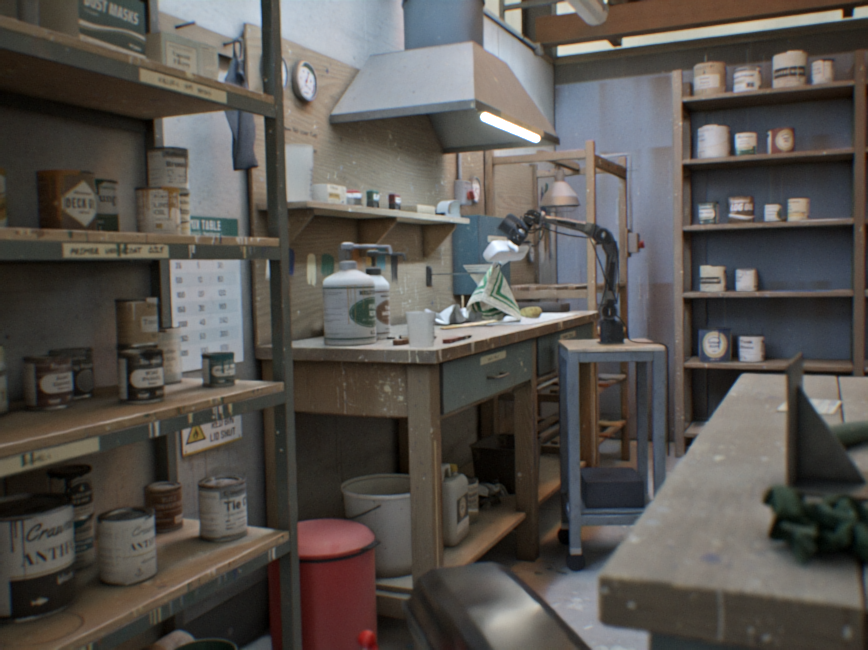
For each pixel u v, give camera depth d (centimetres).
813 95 478.1
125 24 173.1
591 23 481.3
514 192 476.8
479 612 102.8
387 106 291.0
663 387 312.2
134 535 174.4
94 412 166.9
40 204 171.8
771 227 478.3
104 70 154.5
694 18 479.8
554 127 558.3
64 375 172.3
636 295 544.2
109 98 191.0
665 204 533.5
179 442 233.6
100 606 163.6
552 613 103.0
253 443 264.0
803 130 499.3
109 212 190.4
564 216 559.8
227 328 251.5
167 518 209.6
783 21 526.2
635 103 537.0
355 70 315.7
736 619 58.5
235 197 255.6
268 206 205.5
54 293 195.5
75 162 200.9
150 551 177.6
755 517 74.8
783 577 60.5
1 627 154.8
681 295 494.0
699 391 532.2
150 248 165.1
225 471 251.7
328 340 257.5
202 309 241.3
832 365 468.8
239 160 243.8
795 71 467.8
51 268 194.7
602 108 545.5
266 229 265.5
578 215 556.1
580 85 550.3
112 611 161.0
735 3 470.7
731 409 129.9
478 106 280.0
